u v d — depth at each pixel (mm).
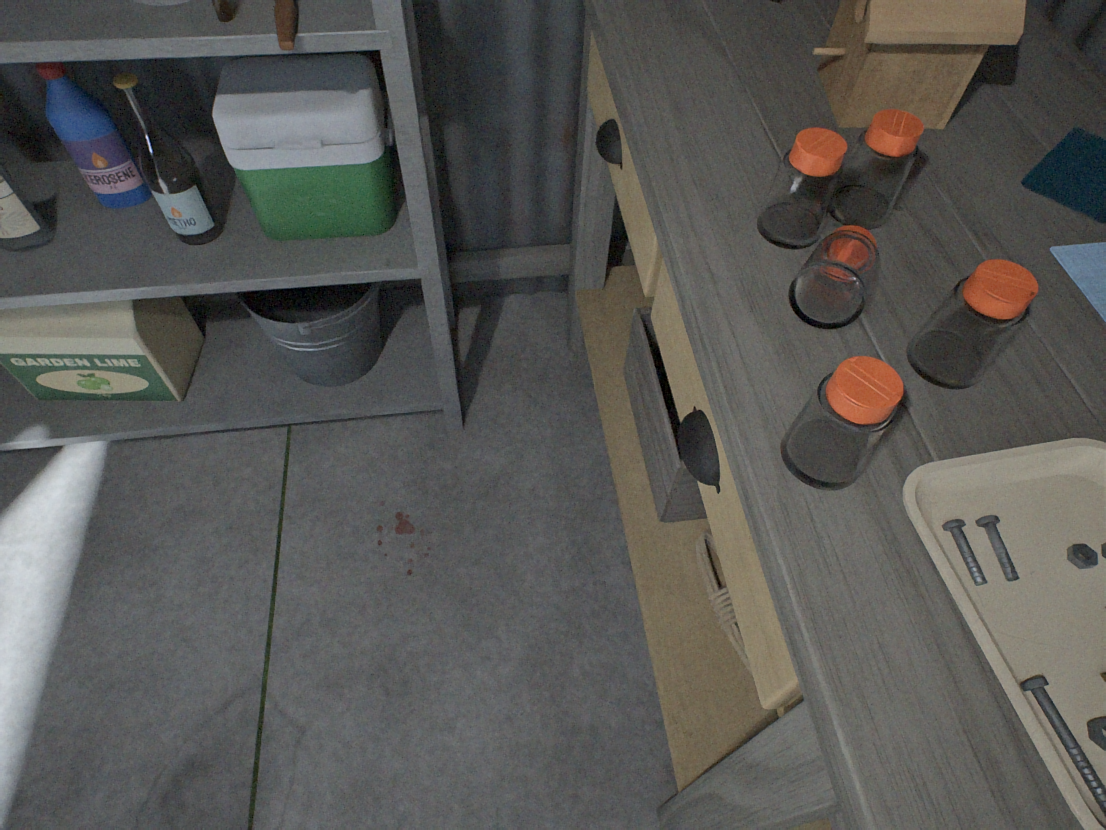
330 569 1435
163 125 1365
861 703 458
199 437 1608
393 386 1556
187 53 874
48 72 1080
